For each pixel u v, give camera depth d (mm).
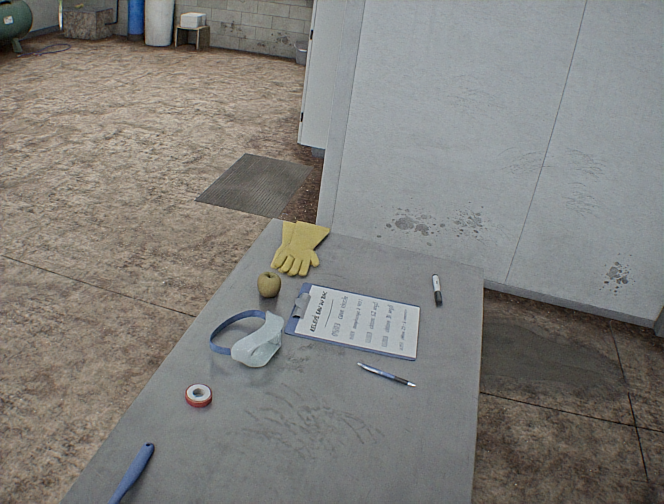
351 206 3316
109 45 7895
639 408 2510
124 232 3354
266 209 3830
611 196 2865
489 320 3034
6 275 2812
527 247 3142
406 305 1500
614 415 2457
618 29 2458
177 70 6862
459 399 1216
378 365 1287
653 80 2519
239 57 7843
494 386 2572
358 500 959
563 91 2689
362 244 1762
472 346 1385
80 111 5185
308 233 1752
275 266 1585
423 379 1261
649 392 2620
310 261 1629
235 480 965
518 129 2844
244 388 1170
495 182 3015
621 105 2628
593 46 2534
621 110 2640
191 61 7358
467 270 1705
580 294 3187
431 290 1585
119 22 8541
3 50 7290
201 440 1033
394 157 3104
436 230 3246
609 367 2774
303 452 1042
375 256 1709
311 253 1647
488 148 2937
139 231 3386
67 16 8105
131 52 7571
